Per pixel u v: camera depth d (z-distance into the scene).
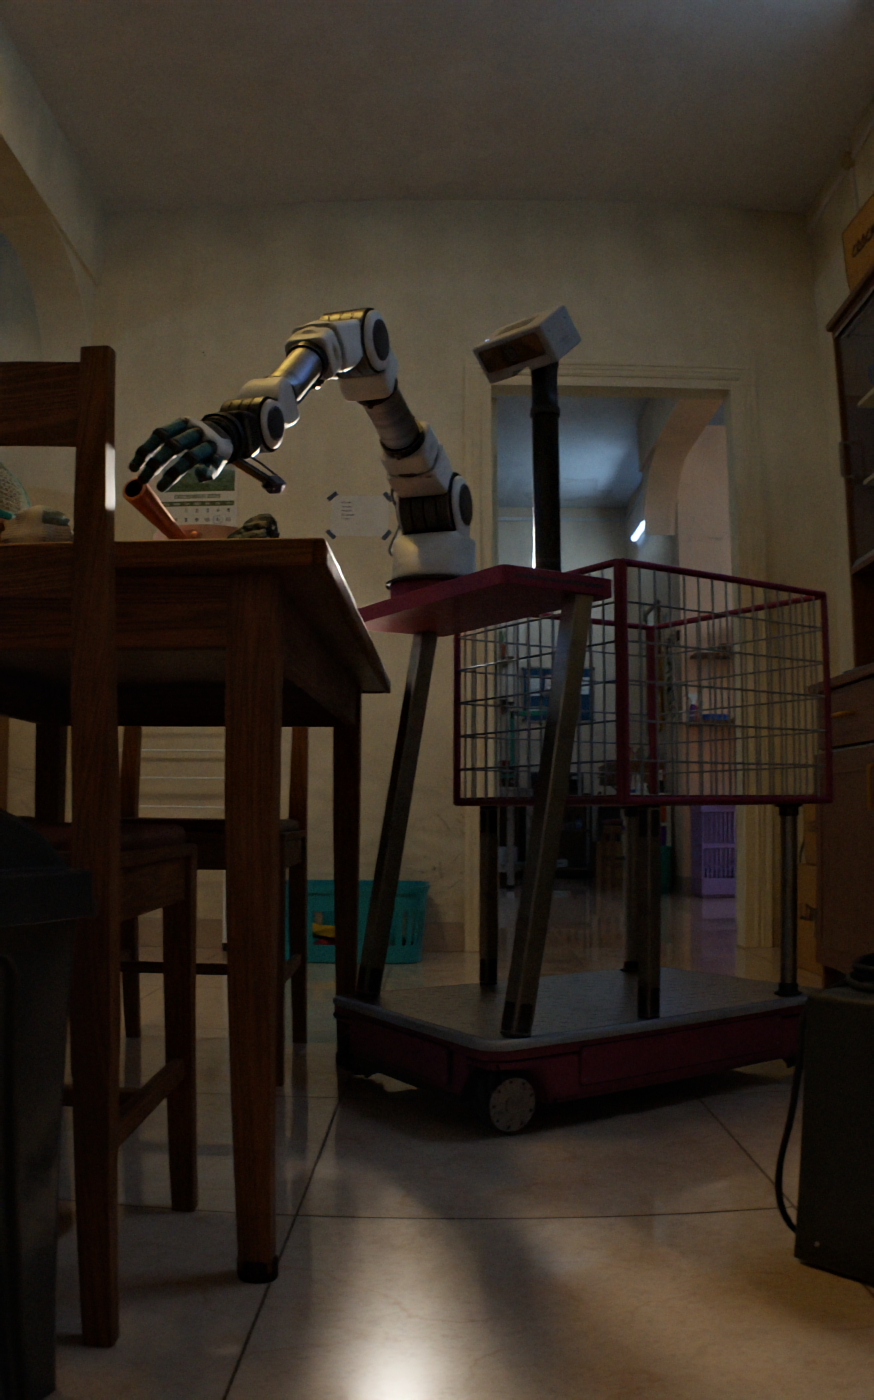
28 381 0.993
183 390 4.283
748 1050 1.946
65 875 0.860
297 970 2.408
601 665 8.951
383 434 1.936
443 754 4.141
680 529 6.962
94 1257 0.950
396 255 4.324
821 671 4.152
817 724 2.120
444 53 3.373
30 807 4.140
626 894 2.458
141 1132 1.677
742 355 4.270
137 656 1.826
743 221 4.325
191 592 1.186
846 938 2.797
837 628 4.166
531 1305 1.069
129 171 4.046
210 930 4.081
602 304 4.295
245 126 3.783
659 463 6.659
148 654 1.802
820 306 4.232
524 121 3.773
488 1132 1.727
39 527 1.210
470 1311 1.056
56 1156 0.859
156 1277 1.115
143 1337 0.964
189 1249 1.204
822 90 3.460
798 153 3.882
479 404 4.253
